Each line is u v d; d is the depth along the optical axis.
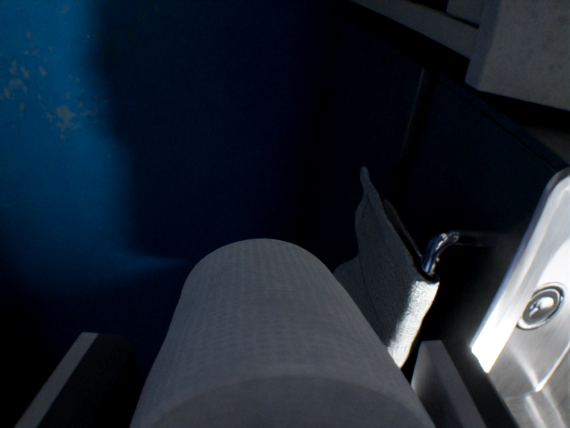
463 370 0.065
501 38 0.323
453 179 0.470
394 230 0.446
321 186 0.940
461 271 0.442
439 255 0.384
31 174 1.120
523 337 0.630
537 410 0.695
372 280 0.469
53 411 0.053
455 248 0.457
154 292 1.370
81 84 1.022
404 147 0.566
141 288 1.356
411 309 0.407
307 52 1.058
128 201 1.201
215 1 0.970
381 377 0.053
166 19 0.975
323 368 0.051
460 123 0.460
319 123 0.991
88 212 1.202
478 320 0.404
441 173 0.496
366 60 0.712
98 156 1.124
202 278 0.099
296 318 0.064
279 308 0.068
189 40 1.008
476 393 0.059
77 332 1.422
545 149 0.329
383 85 0.636
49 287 1.315
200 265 0.115
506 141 0.381
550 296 0.590
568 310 0.616
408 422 0.052
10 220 1.180
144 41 0.994
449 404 0.058
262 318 0.064
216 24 0.997
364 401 0.051
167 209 1.229
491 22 0.321
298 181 1.234
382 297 0.446
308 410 0.050
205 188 1.211
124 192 1.186
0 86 0.987
